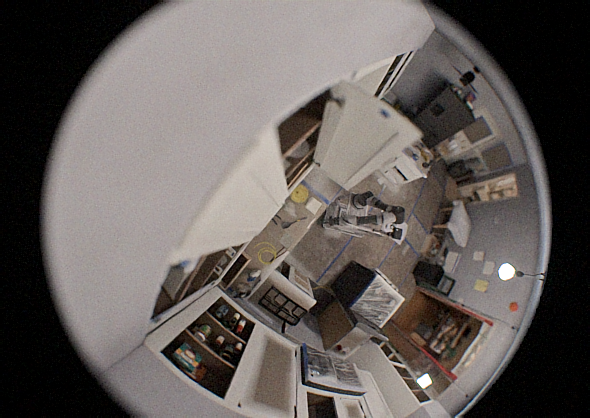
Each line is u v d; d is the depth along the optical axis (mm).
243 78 106
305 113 524
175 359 319
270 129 277
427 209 2392
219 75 82
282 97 188
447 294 1392
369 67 309
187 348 422
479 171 1516
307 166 986
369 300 1437
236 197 346
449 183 2433
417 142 1532
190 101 83
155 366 157
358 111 358
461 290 1190
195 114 101
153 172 100
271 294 1423
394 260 2337
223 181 256
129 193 81
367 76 585
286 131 518
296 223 1466
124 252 98
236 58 75
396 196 2406
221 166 209
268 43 77
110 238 69
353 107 355
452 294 1342
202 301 723
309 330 1743
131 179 76
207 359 445
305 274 2334
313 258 2349
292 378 560
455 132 1271
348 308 1447
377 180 2422
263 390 384
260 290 1426
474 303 779
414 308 2262
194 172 164
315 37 93
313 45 109
